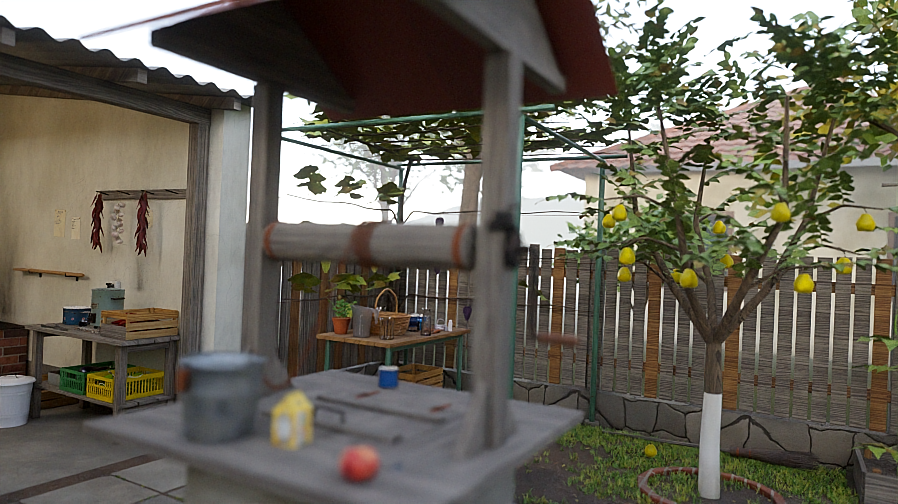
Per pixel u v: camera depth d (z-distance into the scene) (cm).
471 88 256.5
